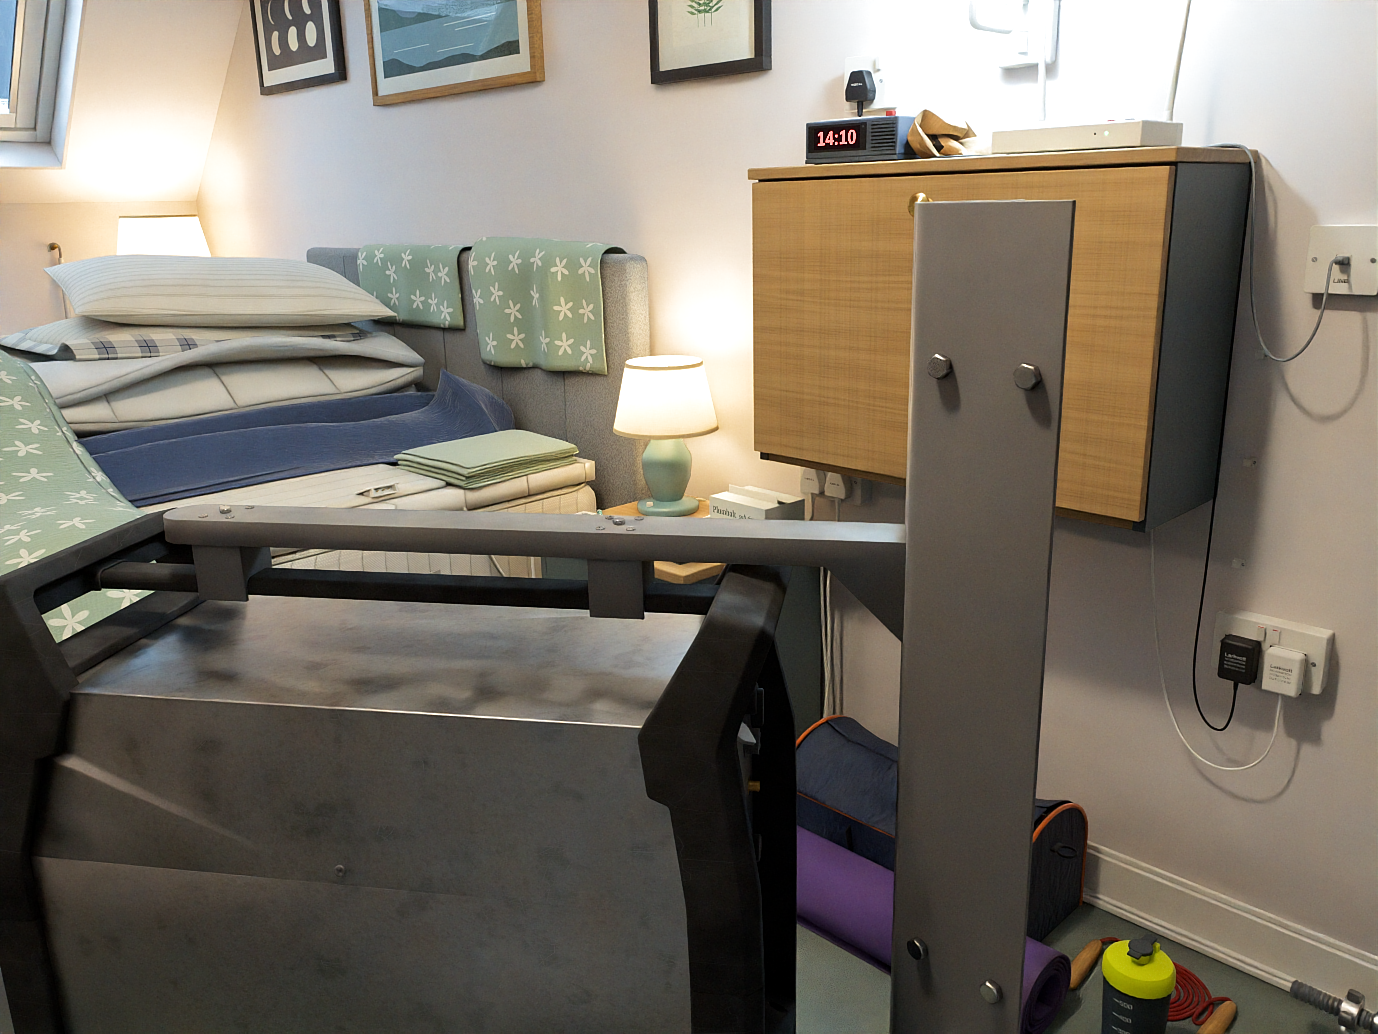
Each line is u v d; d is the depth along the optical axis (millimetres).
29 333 2544
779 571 885
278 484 2182
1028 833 753
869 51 1858
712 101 2128
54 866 889
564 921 815
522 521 904
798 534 852
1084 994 1645
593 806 804
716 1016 804
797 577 2075
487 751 817
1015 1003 790
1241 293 1517
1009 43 1659
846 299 1677
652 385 2098
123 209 3789
